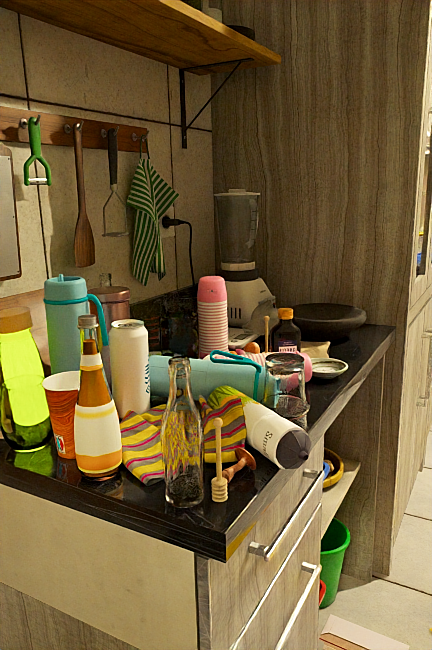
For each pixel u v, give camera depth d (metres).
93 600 0.750
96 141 1.180
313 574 0.947
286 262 1.624
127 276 1.351
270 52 1.360
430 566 1.752
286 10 1.450
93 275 1.238
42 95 1.054
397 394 1.554
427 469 2.346
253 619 0.780
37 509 0.763
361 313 1.363
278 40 1.479
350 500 1.648
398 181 1.414
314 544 1.040
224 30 1.145
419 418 2.021
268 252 1.646
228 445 0.766
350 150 1.455
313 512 1.023
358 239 1.502
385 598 1.620
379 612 1.567
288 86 1.495
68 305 0.850
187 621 0.666
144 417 0.874
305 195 1.546
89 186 1.197
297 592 0.969
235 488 0.691
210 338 1.203
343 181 1.484
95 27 1.076
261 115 1.553
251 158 1.600
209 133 1.635
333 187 1.501
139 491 0.690
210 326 1.195
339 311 1.448
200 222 1.643
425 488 2.200
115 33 1.120
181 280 1.580
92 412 0.686
